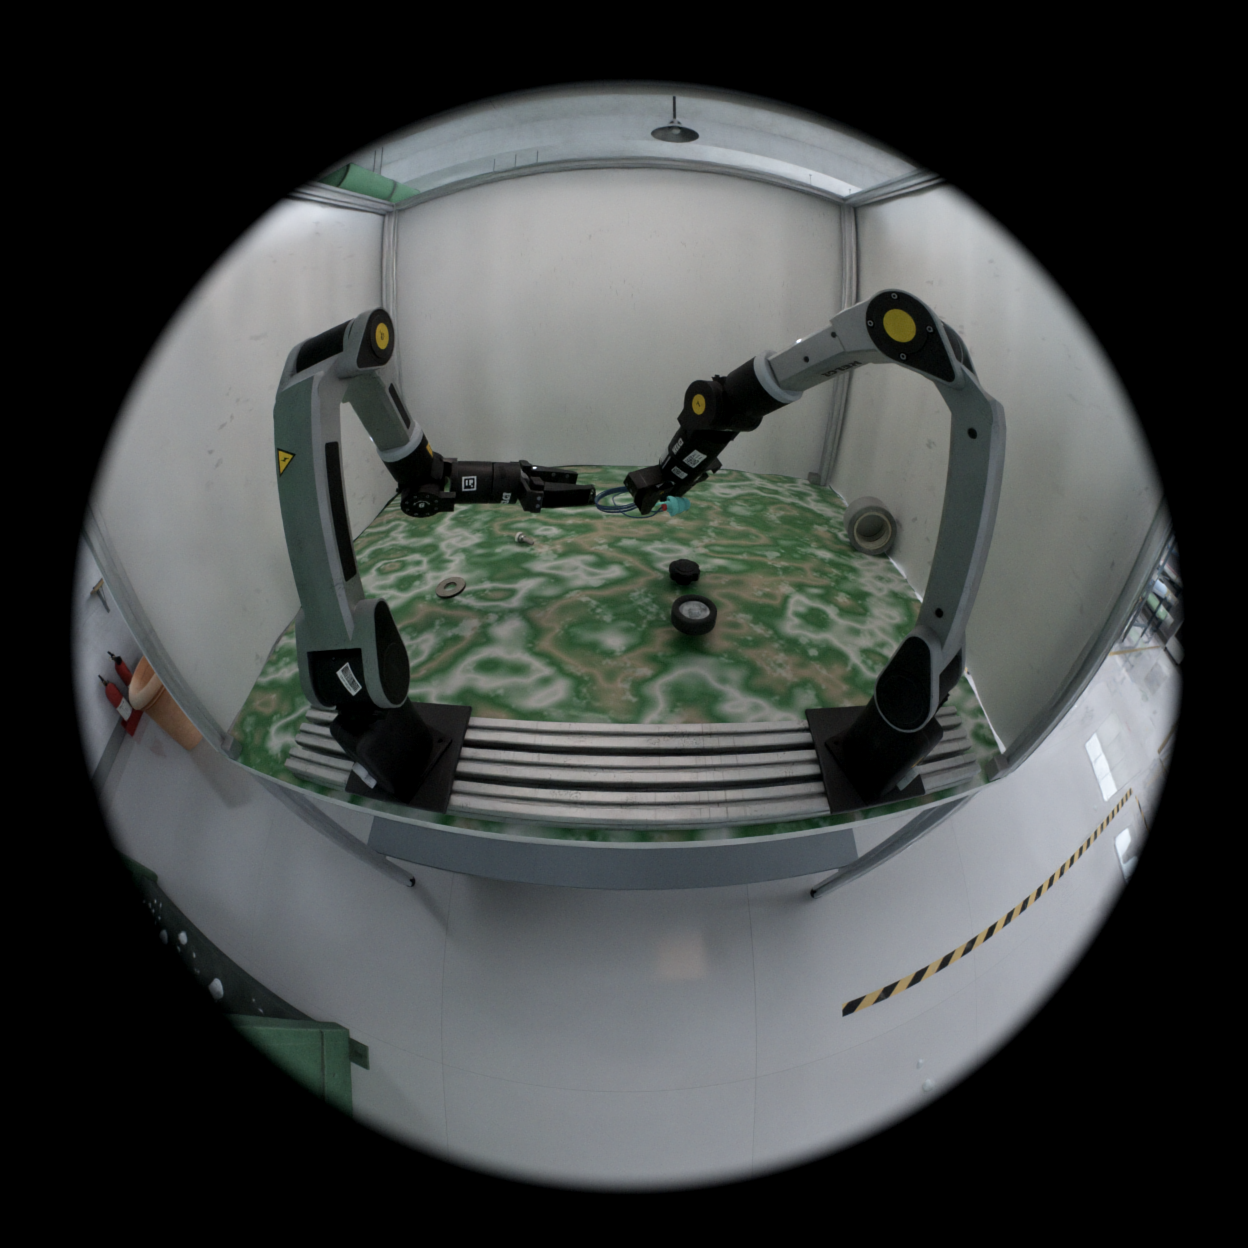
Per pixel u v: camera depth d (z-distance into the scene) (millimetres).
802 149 1053
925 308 127
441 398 870
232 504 381
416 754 353
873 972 648
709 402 365
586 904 893
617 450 1000
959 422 167
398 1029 509
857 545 736
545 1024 621
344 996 532
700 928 839
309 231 218
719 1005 665
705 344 790
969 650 502
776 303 684
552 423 947
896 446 661
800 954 747
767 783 387
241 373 291
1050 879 595
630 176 431
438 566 690
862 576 682
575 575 661
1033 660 336
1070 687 241
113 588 127
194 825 733
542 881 742
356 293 497
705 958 774
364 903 797
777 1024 593
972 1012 368
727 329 755
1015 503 351
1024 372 229
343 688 270
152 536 203
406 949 723
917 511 627
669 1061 539
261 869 752
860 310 183
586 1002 682
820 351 241
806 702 476
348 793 367
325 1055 274
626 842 358
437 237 515
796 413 899
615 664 523
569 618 586
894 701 284
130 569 167
